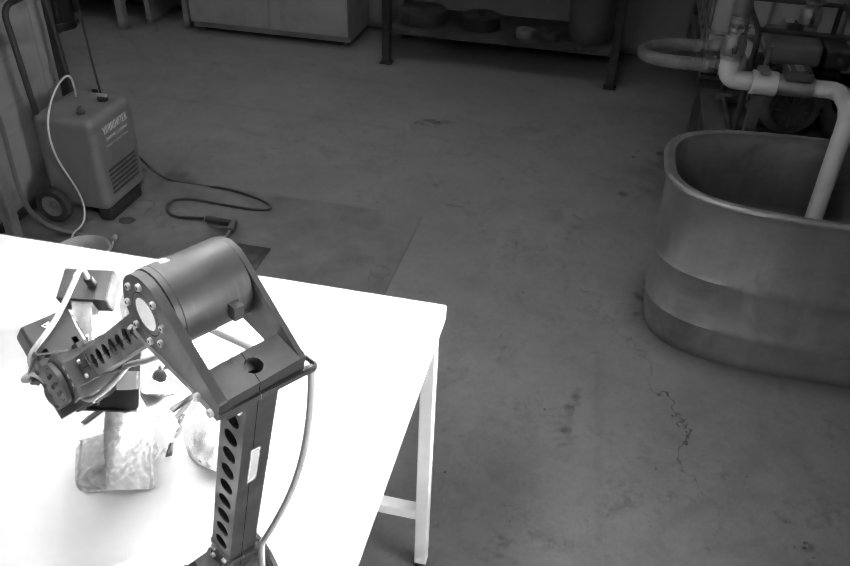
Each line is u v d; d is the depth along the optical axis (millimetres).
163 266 634
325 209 3548
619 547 2143
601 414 2553
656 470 2368
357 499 1228
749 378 2716
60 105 3255
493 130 4290
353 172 3848
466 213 3563
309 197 3637
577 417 2539
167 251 3236
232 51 5158
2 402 1375
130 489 1213
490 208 3605
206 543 1155
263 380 634
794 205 2998
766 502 2283
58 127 3176
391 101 4570
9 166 3286
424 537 1996
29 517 1183
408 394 1422
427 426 1784
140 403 1221
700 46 3806
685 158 2881
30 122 3367
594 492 2293
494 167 3936
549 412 2553
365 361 1491
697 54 4300
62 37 5276
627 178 3884
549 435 2471
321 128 4244
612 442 2455
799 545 2166
